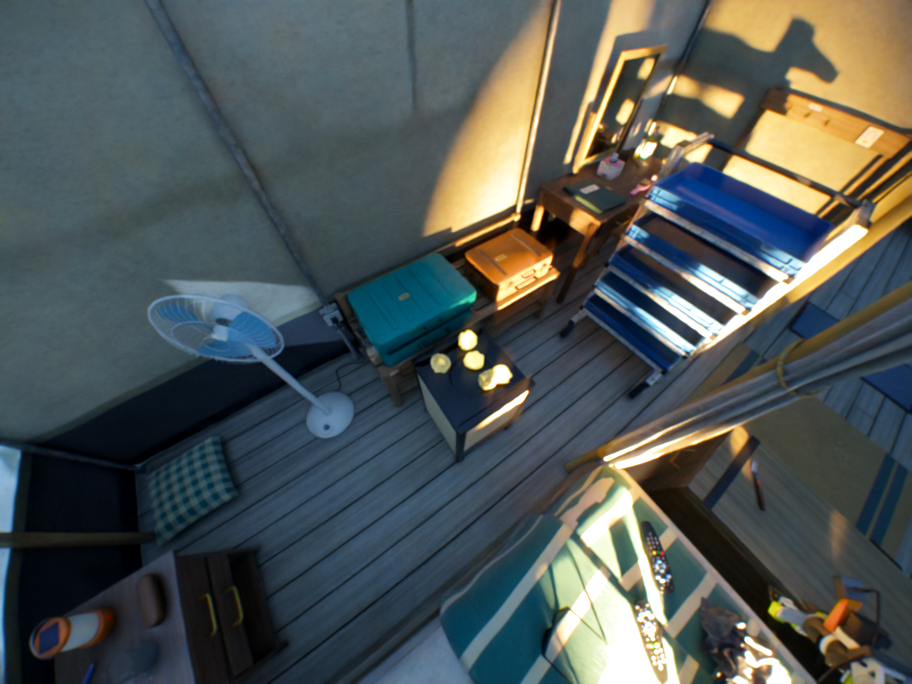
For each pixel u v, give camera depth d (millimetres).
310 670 1106
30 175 643
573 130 1671
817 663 901
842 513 1365
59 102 598
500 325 1898
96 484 1274
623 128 1776
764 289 1066
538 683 723
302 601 1235
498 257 1594
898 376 1797
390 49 907
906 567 1216
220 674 803
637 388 1673
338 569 1303
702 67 1702
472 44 1038
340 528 1396
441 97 1115
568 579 850
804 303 2200
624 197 1686
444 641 780
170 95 707
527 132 1503
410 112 1086
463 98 1167
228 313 894
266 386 1697
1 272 717
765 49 1439
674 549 885
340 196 1178
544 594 830
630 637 769
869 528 1318
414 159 1239
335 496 1476
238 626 964
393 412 1728
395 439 1639
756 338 1998
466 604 832
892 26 1064
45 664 778
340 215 1237
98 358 1034
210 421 1640
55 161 657
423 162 1273
